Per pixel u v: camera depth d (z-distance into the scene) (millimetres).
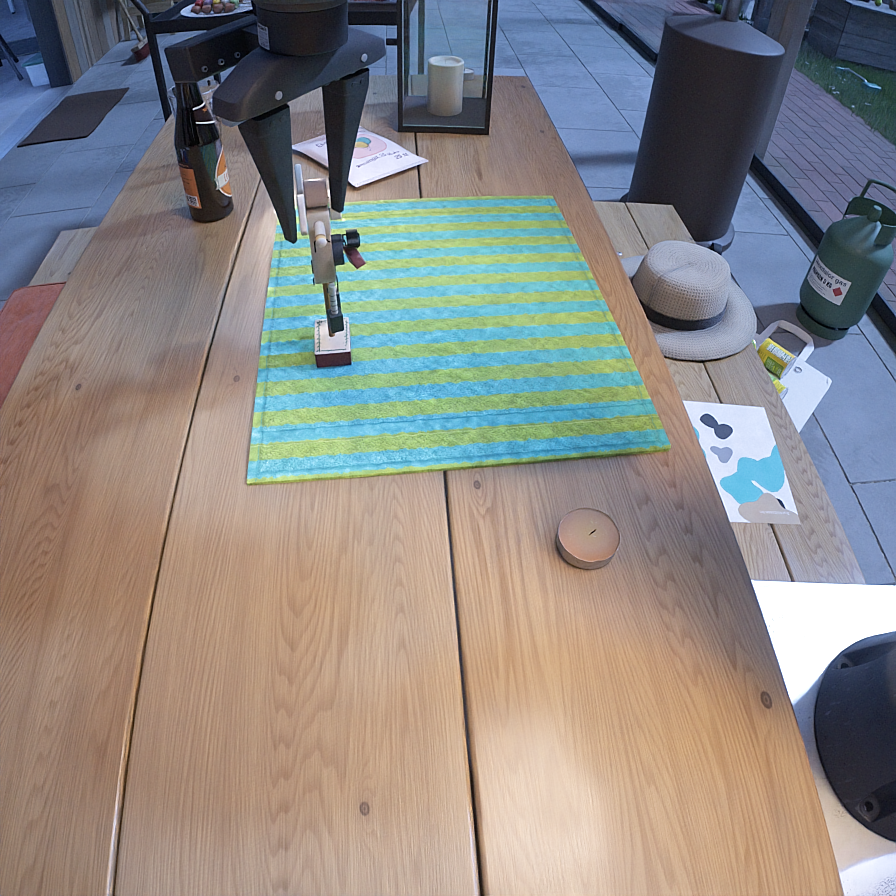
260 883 335
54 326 667
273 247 768
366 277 723
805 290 1871
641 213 1433
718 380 1069
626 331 681
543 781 385
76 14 3301
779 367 1710
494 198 852
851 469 1545
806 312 1986
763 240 2275
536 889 339
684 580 485
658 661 441
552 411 594
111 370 621
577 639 452
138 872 331
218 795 369
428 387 610
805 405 1682
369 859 349
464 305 693
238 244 777
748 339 1139
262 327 668
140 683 416
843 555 839
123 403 591
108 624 443
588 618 464
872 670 538
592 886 339
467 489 539
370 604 467
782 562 833
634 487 544
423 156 942
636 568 492
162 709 404
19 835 334
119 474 536
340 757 392
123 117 2951
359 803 373
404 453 557
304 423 576
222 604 461
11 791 353
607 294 723
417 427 577
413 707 417
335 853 351
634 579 486
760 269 2138
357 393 602
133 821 352
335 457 552
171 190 871
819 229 2267
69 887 318
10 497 513
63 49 3211
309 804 370
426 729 407
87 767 372
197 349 644
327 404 592
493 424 582
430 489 538
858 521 1436
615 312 702
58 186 2456
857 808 504
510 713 416
